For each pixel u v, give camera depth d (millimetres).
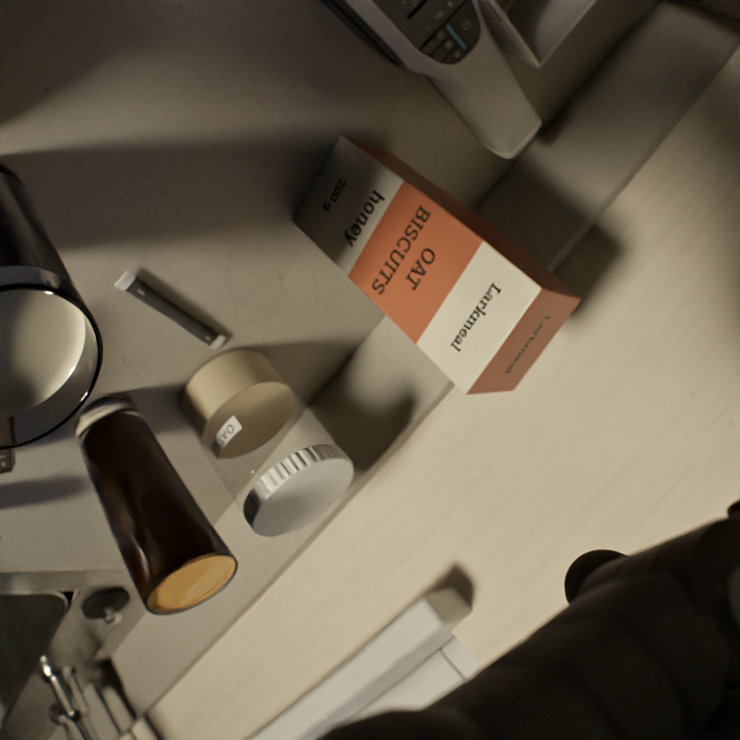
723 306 401
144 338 382
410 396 513
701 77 405
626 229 450
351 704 478
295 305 456
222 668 605
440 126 409
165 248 343
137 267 339
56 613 549
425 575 501
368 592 527
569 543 442
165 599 335
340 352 538
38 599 568
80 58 224
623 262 449
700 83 406
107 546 517
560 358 468
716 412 396
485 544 478
